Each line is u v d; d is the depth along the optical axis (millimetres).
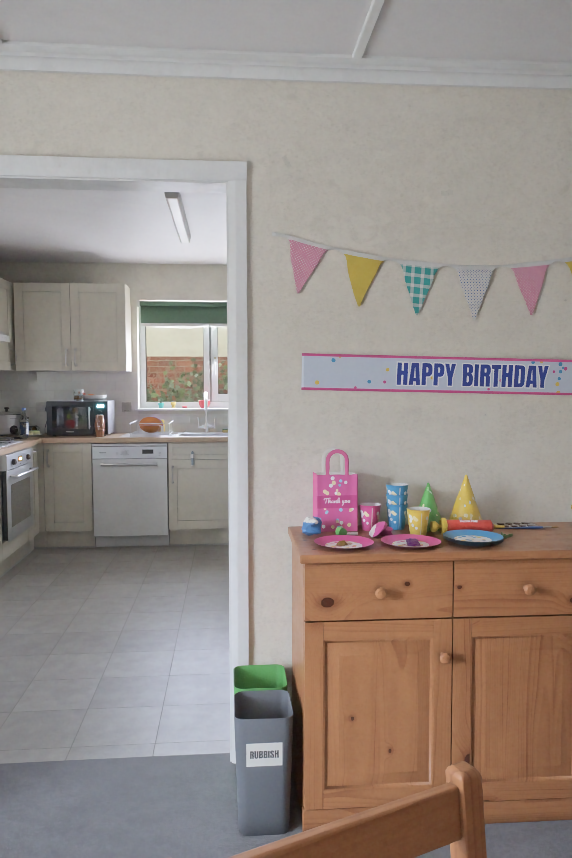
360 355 2404
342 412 2423
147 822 2136
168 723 2756
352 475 2321
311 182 2360
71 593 4481
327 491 2315
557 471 2500
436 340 2432
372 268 2388
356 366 2407
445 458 2464
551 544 2134
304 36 2153
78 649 3531
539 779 2123
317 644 2036
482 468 2477
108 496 5653
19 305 5749
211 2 1964
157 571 5005
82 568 5093
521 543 2148
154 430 5822
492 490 2485
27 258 5882
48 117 2278
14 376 6100
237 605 2423
